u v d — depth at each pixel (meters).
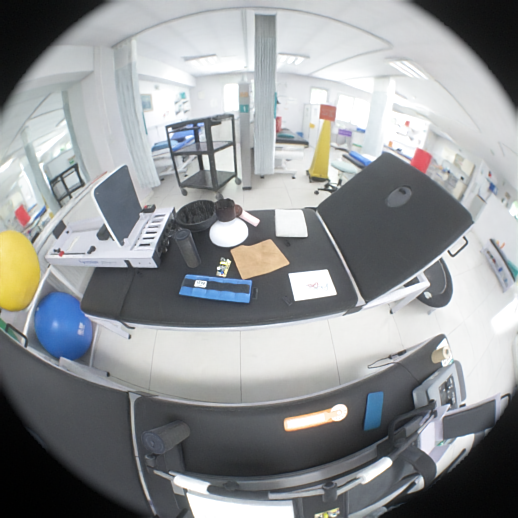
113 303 0.553
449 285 0.864
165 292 0.618
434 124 2.602
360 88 3.003
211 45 1.191
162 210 0.864
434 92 0.841
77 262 0.592
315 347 0.913
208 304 0.594
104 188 0.468
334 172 2.940
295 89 3.495
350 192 0.857
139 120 1.193
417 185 0.529
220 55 1.679
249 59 2.039
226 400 0.687
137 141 1.400
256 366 0.843
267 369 0.830
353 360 0.821
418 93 1.312
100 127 0.937
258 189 2.275
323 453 0.211
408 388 0.302
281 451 0.235
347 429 0.261
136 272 0.679
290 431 0.287
